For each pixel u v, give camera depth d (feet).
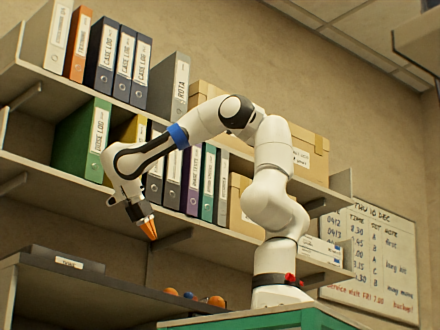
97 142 9.304
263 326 6.450
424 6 4.159
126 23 11.515
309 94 13.731
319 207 11.852
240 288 11.425
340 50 14.705
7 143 9.692
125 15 11.548
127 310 8.561
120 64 9.869
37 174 8.823
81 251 9.920
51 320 9.119
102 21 9.914
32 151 9.888
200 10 12.598
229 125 7.953
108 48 9.820
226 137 10.802
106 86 9.630
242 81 12.736
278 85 13.273
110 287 7.835
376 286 13.318
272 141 7.739
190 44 12.229
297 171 11.525
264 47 13.332
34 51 9.524
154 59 11.660
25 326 9.061
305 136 11.847
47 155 10.012
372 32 14.241
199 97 10.686
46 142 10.059
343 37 14.430
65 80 9.286
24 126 9.918
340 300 12.644
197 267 11.034
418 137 15.533
